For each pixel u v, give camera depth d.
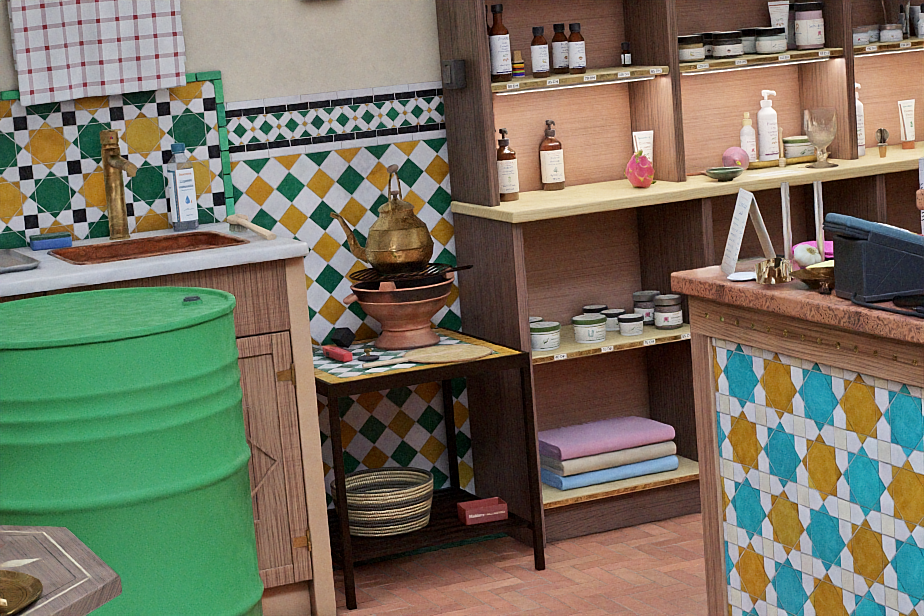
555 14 5.513
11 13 4.901
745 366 3.521
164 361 3.730
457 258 5.480
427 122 5.413
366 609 4.890
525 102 5.507
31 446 3.690
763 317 3.426
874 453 3.199
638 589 4.875
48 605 2.616
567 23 5.531
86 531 3.713
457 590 4.982
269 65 5.219
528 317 5.186
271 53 5.218
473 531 5.076
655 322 5.457
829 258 3.615
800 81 5.840
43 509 3.703
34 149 4.991
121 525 3.724
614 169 5.641
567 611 4.751
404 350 5.170
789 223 3.605
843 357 3.225
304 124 5.274
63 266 4.578
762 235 3.575
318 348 5.229
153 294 4.169
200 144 5.159
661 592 4.837
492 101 5.209
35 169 4.997
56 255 4.754
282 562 4.775
